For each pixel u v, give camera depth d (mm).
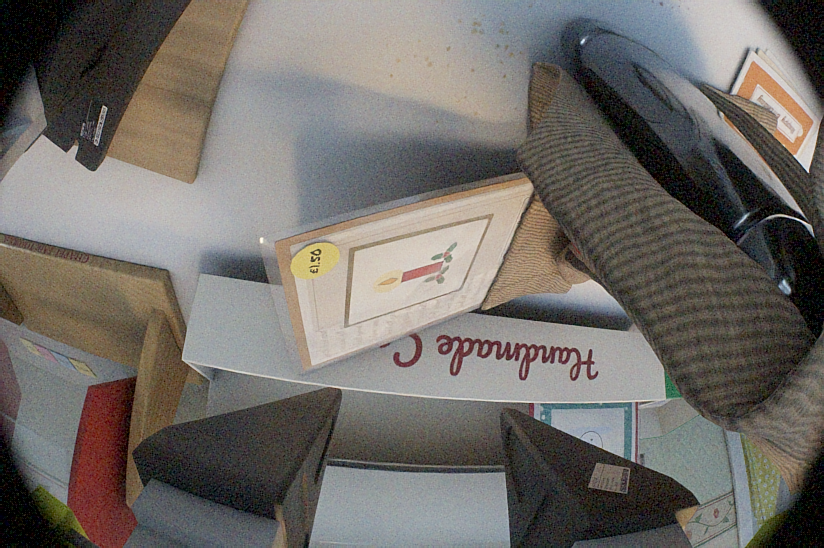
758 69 134
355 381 242
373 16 147
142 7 109
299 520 63
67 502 145
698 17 126
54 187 199
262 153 203
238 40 150
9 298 284
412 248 186
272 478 52
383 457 299
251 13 140
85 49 94
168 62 143
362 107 185
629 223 63
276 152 203
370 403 315
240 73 164
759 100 150
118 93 141
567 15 142
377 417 312
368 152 206
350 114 188
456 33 154
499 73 170
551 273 276
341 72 169
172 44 136
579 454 76
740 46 131
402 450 305
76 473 162
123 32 116
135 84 142
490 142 201
